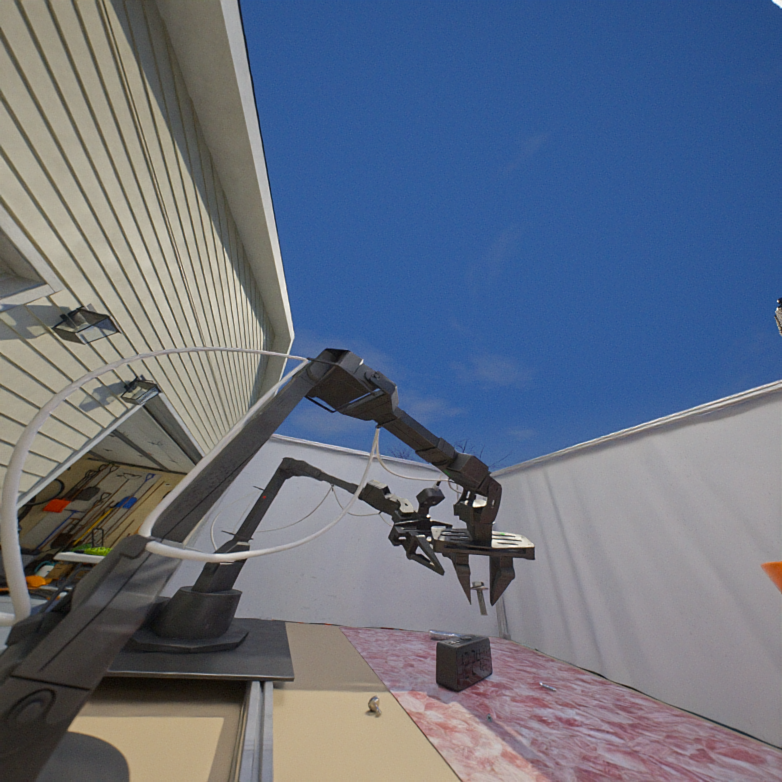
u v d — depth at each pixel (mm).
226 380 3654
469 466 369
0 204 983
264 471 1092
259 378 5093
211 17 1161
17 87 899
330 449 1254
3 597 2852
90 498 5330
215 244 2196
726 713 493
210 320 2627
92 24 998
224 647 463
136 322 1783
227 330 3054
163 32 1225
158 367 2205
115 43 1083
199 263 2126
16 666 98
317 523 1018
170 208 1655
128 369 1908
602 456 891
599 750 364
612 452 866
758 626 495
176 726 314
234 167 1821
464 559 391
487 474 402
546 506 1008
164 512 174
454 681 487
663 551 658
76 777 117
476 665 549
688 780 327
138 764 258
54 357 1389
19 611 124
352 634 747
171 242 1781
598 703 507
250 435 219
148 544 133
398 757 309
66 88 1006
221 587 557
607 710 483
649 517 710
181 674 366
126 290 1616
